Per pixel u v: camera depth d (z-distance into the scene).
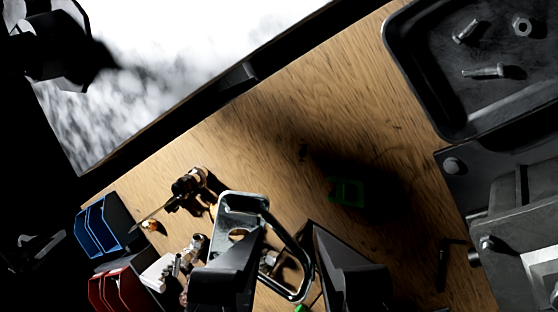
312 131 0.488
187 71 0.523
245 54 0.463
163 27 0.513
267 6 0.421
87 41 0.603
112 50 0.590
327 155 0.491
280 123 0.508
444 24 0.343
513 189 0.331
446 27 0.343
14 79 2.835
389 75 0.407
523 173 0.344
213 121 0.569
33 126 2.937
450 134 0.365
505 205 0.316
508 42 0.318
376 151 0.453
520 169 0.344
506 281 0.298
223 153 0.585
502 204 0.320
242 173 0.582
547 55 0.302
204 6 0.464
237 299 0.185
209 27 0.473
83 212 0.940
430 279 0.486
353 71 0.427
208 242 0.703
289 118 0.497
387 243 0.498
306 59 0.450
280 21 0.421
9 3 0.628
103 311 0.882
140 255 0.790
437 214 0.443
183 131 1.932
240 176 0.587
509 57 0.323
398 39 0.366
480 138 0.372
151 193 0.735
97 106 0.675
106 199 0.787
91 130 0.720
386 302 0.144
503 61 0.327
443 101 0.374
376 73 0.414
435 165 0.421
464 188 0.403
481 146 0.375
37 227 0.453
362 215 0.501
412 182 0.444
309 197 0.534
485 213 0.386
